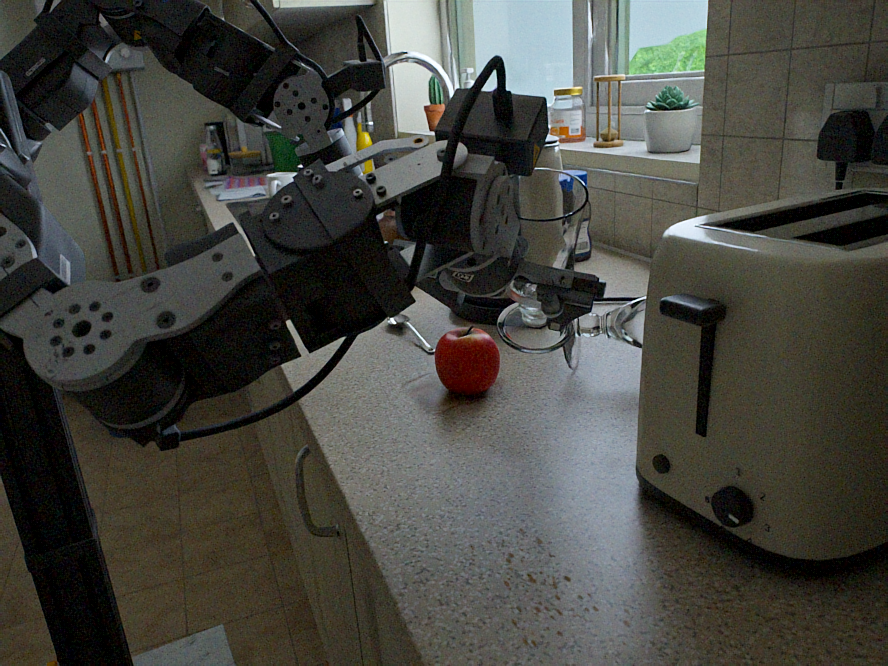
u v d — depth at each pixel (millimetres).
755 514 417
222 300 365
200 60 724
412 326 904
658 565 436
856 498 395
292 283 380
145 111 3380
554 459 566
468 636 391
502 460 570
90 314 362
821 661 358
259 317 375
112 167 3397
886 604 392
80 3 719
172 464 2492
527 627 394
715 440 432
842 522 399
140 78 3334
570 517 490
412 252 462
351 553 823
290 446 1300
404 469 567
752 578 419
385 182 402
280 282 376
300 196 398
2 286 375
